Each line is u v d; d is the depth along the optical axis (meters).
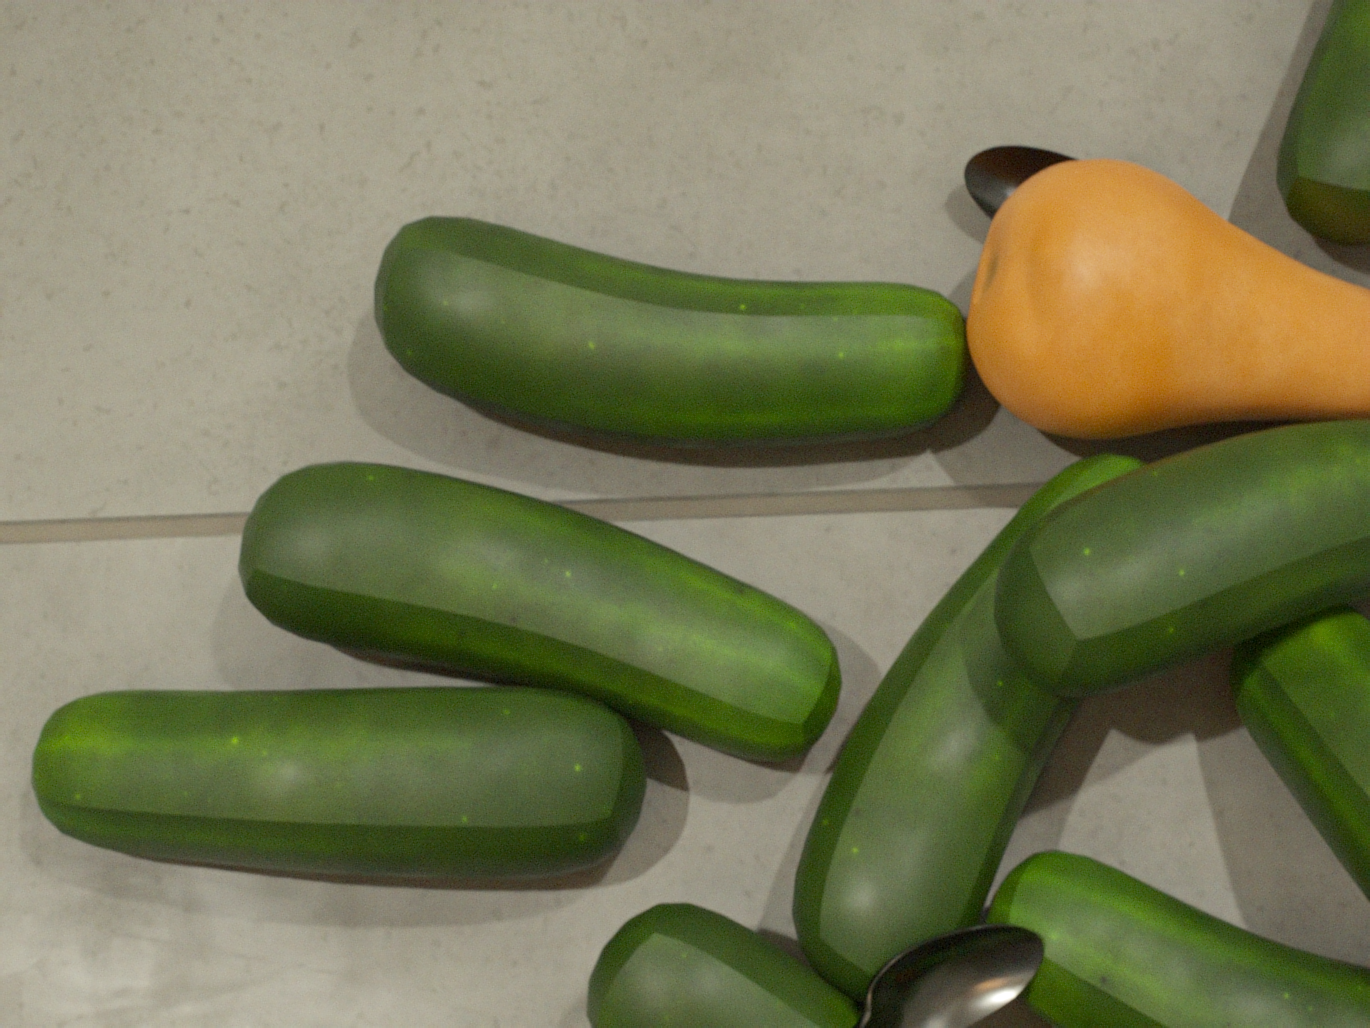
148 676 0.712
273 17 0.749
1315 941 0.690
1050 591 0.627
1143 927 0.649
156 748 0.665
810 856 0.658
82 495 0.723
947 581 0.712
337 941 0.697
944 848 0.651
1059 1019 0.657
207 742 0.662
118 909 0.700
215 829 0.663
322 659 0.712
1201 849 0.695
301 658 0.712
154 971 0.697
